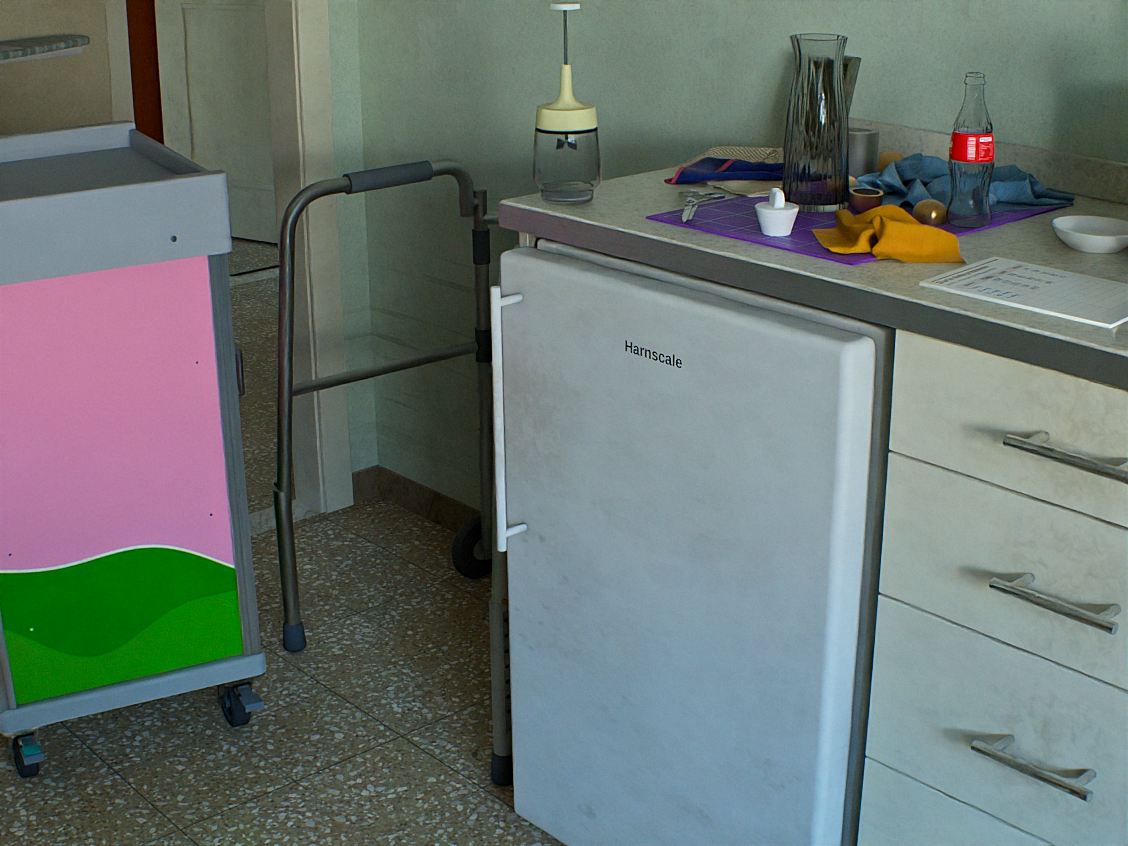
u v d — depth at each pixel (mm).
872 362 1572
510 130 2793
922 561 1584
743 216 1825
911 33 2107
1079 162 1943
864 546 1666
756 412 1655
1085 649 1455
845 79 2110
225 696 2458
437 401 3159
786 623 1694
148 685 2330
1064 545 1447
